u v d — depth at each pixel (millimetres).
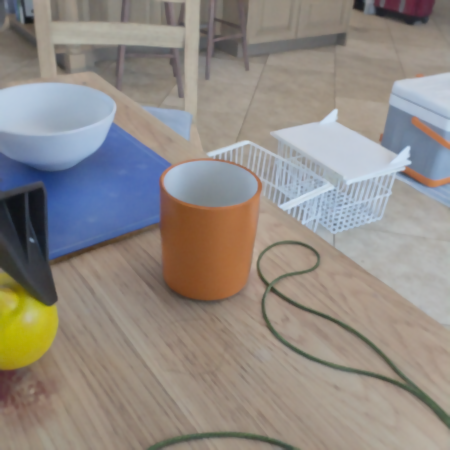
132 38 1393
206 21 3546
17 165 606
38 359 386
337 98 3084
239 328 427
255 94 3041
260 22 3475
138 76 3149
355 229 1956
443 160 2160
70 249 486
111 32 1378
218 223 401
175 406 361
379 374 394
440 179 2222
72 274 466
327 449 343
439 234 1969
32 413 349
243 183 457
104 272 472
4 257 304
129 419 350
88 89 642
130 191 577
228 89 3077
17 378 370
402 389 388
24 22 3457
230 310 443
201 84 3114
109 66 3260
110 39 1387
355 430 356
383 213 2063
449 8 5555
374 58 3820
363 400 377
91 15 3074
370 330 436
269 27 3536
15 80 2951
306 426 356
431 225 2016
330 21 3833
